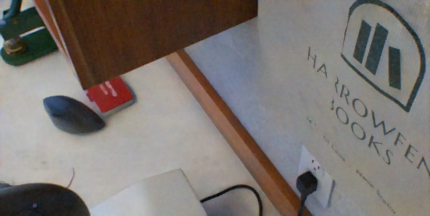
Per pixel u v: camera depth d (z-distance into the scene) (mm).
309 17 493
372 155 498
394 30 388
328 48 478
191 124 1043
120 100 1068
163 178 816
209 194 940
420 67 384
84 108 1012
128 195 792
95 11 542
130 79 1129
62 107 1003
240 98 891
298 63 554
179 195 799
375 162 500
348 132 513
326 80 507
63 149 1018
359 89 461
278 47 581
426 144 416
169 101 1084
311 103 561
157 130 1038
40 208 355
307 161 735
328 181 701
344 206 704
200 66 1021
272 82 639
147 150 1008
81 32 552
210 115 1035
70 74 1146
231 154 993
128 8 562
